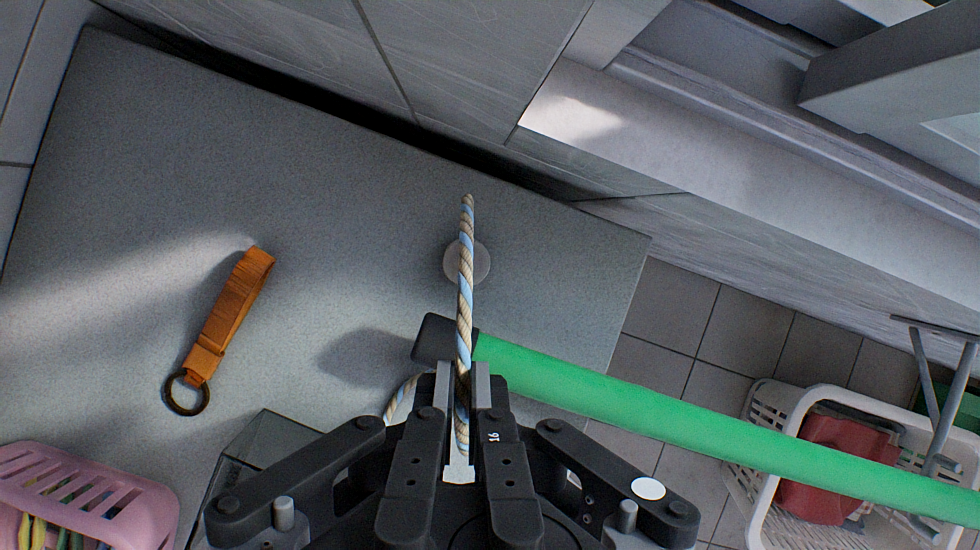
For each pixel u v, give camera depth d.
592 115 0.269
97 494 0.333
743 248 0.434
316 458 0.158
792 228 0.283
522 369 0.355
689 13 0.252
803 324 1.361
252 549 0.133
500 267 0.406
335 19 0.193
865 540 1.285
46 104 0.360
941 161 0.250
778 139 0.266
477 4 0.132
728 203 0.279
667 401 0.373
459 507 0.147
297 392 0.390
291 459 0.157
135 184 0.373
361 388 0.395
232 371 0.384
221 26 0.292
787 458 0.378
